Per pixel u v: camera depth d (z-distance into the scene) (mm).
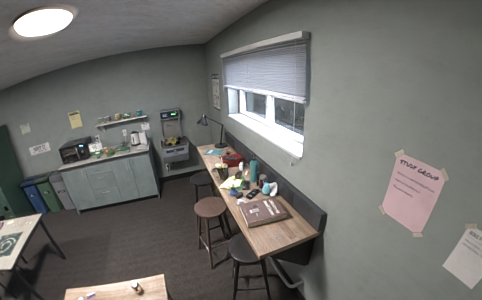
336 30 780
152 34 1892
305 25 954
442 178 495
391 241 729
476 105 345
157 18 1360
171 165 3726
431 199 542
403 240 668
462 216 427
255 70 1564
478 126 352
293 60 1106
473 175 387
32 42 857
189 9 1276
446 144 468
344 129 910
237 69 1892
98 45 1740
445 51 388
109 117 2817
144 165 2941
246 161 2162
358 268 936
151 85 3040
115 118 2987
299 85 1102
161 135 3439
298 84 1120
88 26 1069
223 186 1704
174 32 1993
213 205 1958
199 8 1284
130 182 2941
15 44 719
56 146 2653
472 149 382
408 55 517
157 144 3469
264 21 1314
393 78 604
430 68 458
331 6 749
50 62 1665
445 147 473
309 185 1274
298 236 1177
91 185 2673
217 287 1810
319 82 992
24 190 2294
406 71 546
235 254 1401
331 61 873
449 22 335
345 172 958
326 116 1008
